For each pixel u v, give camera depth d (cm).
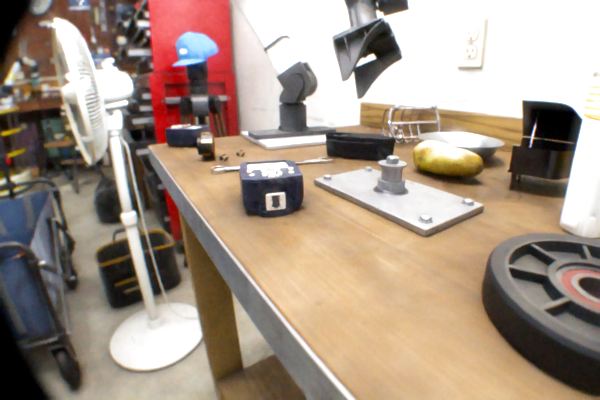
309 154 57.4
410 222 28.1
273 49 65.0
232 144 65.4
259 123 166.8
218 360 81.6
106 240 203.4
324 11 105.9
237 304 149.2
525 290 17.5
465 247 25.4
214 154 52.8
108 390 98.4
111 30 392.9
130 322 128.3
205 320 76.2
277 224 29.1
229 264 24.6
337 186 37.4
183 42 130.5
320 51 112.0
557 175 35.8
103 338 121.8
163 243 170.5
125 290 138.0
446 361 14.7
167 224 178.5
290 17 123.9
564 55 52.8
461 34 67.9
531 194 38.0
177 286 160.4
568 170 36.4
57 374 99.6
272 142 62.7
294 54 64.6
